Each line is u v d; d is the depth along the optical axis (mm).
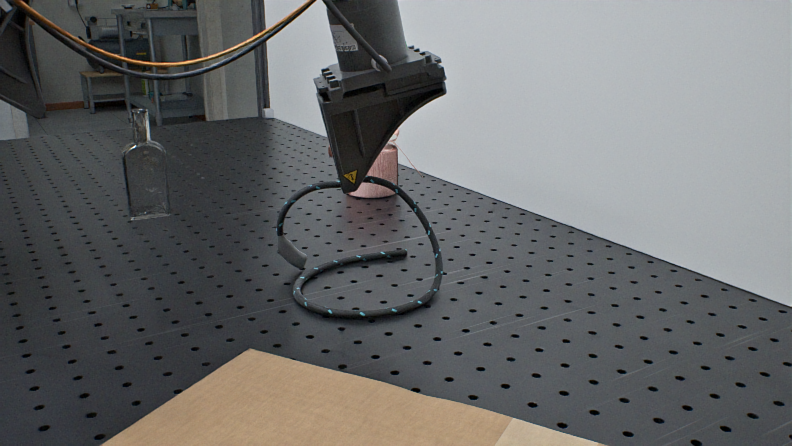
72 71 6590
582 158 727
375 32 553
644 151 659
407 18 960
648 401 434
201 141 1202
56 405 432
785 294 564
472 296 585
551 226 759
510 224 766
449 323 537
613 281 614
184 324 537
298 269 643
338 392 434
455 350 496
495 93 828
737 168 582
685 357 486
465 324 535
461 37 866
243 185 925
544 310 558
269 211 815
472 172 890
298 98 1308
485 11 820
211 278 624
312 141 1199
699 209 619
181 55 6319
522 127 797
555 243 707
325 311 548
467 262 658
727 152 587
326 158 1075
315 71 1229
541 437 391
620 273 631
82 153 1115
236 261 663
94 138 1231
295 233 740
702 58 593
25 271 641
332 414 411
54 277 627
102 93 6769
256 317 548
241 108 4012
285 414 413
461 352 494
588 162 721
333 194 882
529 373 466
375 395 430
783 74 537
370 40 554
